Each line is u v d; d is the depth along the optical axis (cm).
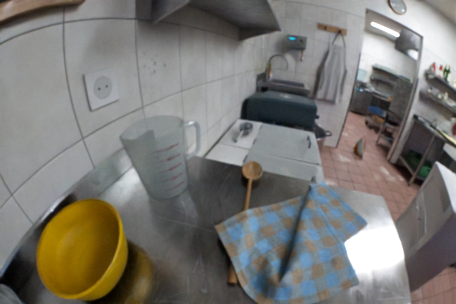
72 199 24.5
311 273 21.2
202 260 23.5
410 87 168.4
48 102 17.1
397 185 172.0
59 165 22.3
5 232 8.2
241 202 34.1
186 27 48.5
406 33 139.8
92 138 29.6
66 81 19.6
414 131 178.6
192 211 31.4
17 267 8.1
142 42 34.5
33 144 15.7
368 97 404.7
